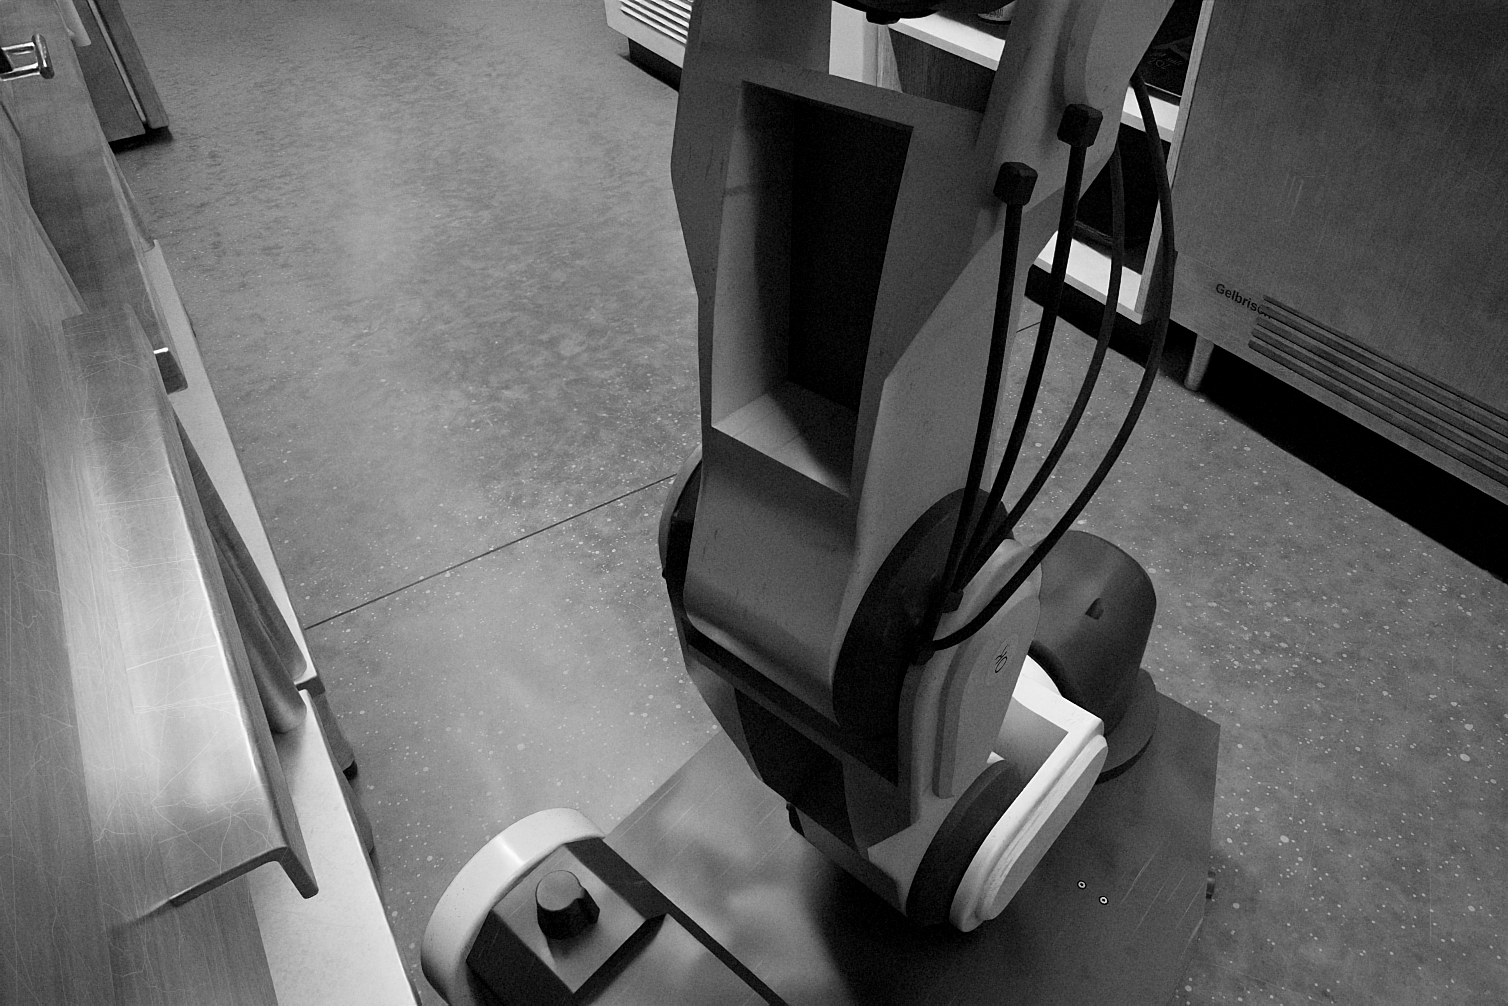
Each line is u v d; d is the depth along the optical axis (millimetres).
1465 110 1112
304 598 1446
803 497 471
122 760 243
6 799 148
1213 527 1459
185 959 224
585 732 1251
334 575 1477
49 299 421
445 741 1252
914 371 425
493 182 2444
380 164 2556
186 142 2729
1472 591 1346
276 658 938
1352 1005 973
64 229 986
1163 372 1741
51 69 961
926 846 748
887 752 571
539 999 822
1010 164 347
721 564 525
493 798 1189
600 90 2859
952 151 360
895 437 437
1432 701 1222
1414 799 1129
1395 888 1056
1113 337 1826
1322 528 1446
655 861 934
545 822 950
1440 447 1332
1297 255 1350
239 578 987
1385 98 1179
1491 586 1351
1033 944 860
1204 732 1006
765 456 476
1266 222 1370
